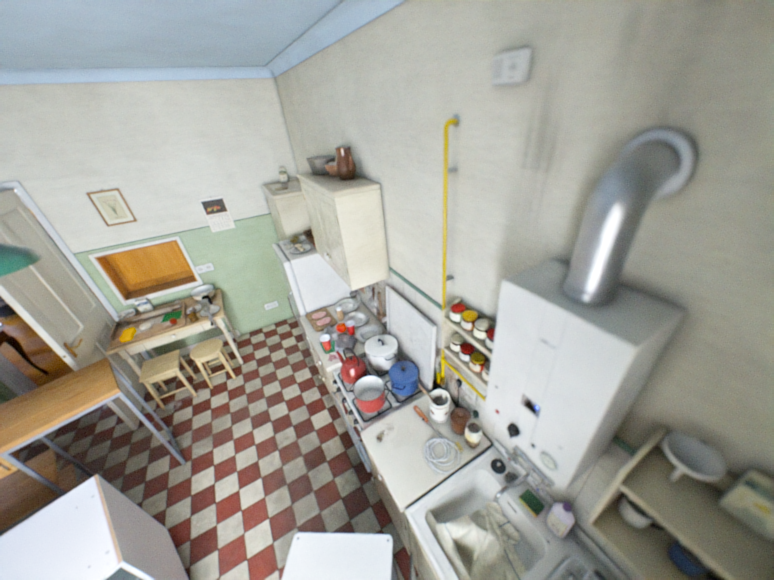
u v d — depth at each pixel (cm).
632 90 64.1
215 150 301.4
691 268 65.6
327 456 253.0
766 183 52.6
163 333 290.0
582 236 68.3
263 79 296.2
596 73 68.6
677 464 68.8
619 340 61.7
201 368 309.8
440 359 188.2
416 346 200.9
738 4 48.9
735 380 65.6
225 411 299.1
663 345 71.5
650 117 63.1
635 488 75.3
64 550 134.6
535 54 78.7
